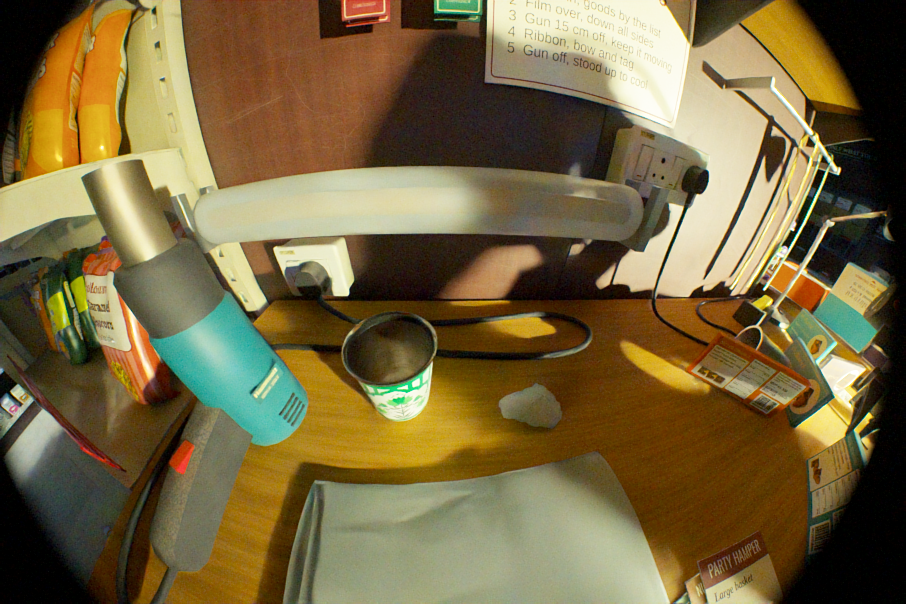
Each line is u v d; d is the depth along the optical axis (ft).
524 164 0.825
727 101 0.507
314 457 0.536
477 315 1.109
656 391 0.677
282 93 0.628
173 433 0.487
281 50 0.529
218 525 0.306
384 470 0.526
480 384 0.771
